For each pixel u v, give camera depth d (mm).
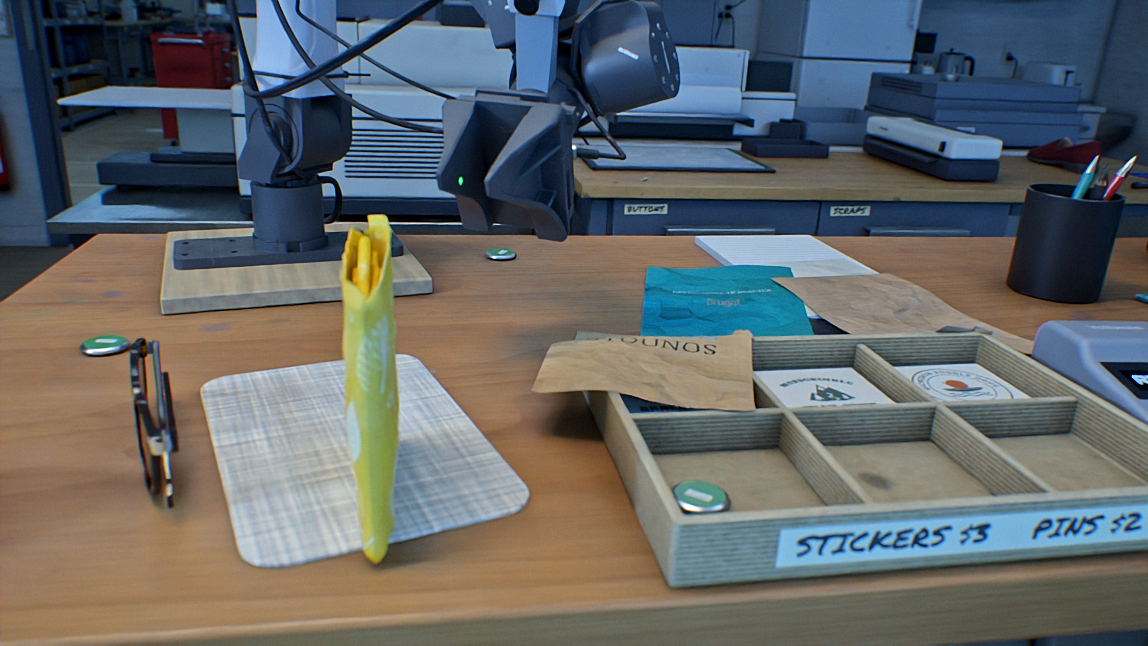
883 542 400
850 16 3982
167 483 418
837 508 393
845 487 428
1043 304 821
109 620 352
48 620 351
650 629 384
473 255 890
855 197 2029
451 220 2091
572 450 506
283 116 727
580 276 837
